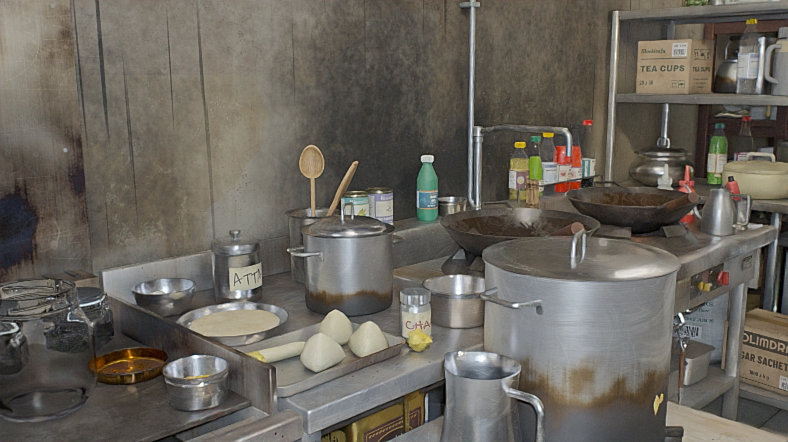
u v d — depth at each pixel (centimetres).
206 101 177.2
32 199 152.3
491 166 255.2
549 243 118.6
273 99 190.2
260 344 137.4
